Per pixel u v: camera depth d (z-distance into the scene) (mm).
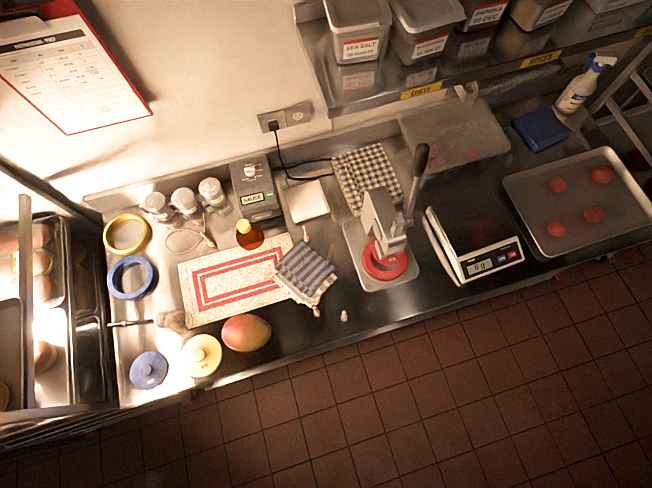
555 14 827
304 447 1833
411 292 1196
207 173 1276
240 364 1120
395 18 810
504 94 1254
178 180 1263
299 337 1147
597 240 1229
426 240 1260
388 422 1870
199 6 784
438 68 818
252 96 1054
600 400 1900
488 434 1847
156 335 1153
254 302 1184
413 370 1958
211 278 1214
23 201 1107
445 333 2025
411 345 2004
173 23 800
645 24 859
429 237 1264
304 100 1132
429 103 1339
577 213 1290
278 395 1919
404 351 1993
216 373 1112
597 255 1236
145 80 905
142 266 1235
